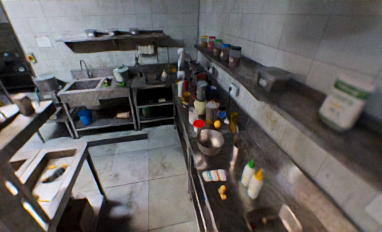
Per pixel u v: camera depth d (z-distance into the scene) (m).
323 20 0.839
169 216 1.805
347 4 0.732
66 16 2.577
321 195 0.908
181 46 3.124
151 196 2.005
